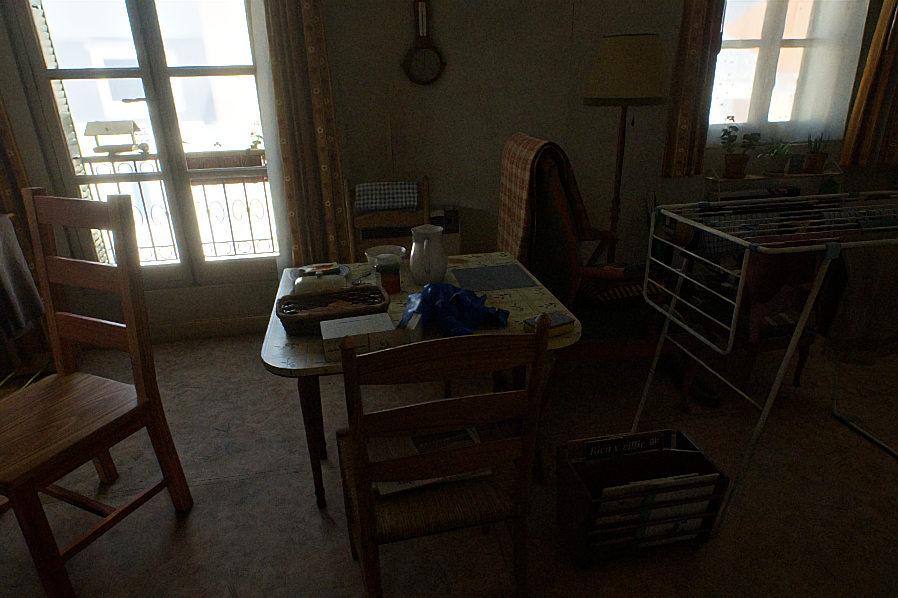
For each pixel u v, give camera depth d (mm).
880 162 3395
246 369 2839
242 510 1894
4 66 2582
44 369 2711
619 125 3214
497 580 1603
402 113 2975
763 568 1619
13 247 2459
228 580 1626
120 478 2065
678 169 3122
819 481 1957
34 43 2592
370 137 2989
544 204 2148
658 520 1580
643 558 1663
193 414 2459
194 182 3279
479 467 1151
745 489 1929
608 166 3292
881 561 1632
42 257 1729
